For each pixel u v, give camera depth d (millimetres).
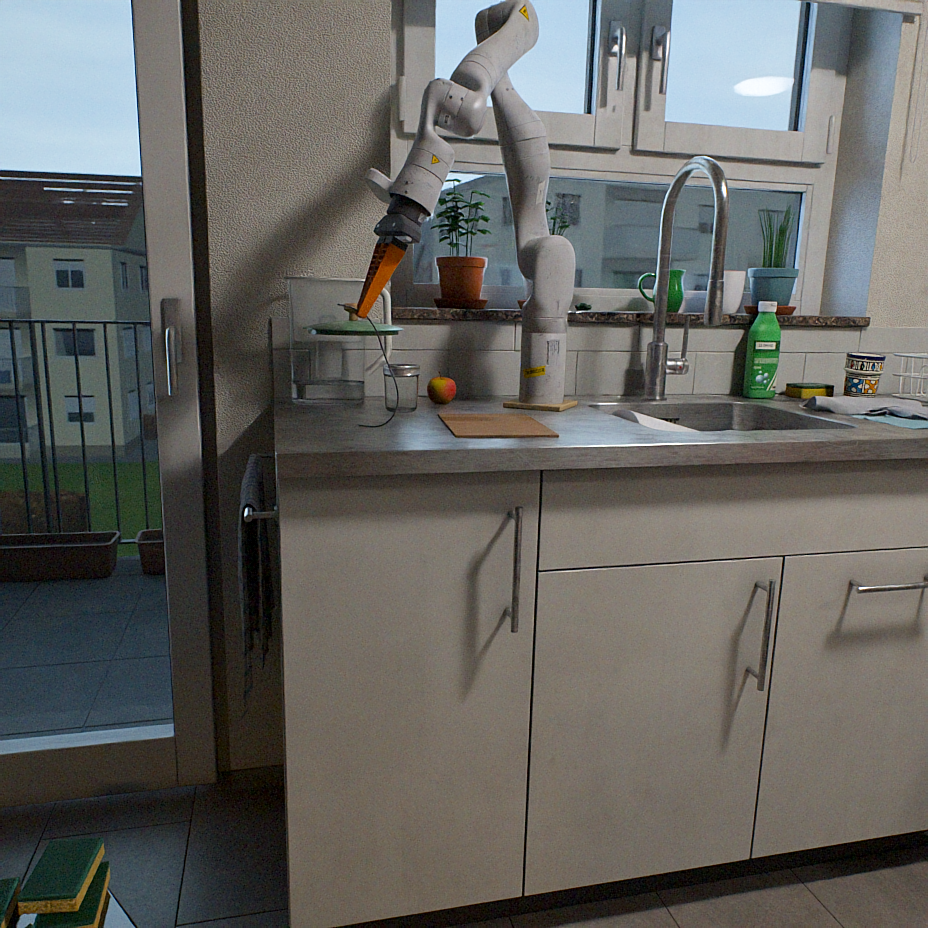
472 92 1229
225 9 1489
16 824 1675
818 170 2030
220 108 1521
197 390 1625
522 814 1330
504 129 1469
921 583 1379
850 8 1960
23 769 1699
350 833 1260
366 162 1605
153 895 1486
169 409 1618
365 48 1560
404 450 1119
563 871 1375
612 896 1500
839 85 1995
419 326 1691
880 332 1967
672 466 1261
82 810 1725
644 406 1716
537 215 1554
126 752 1745
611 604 1287
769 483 1311
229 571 1711
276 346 1630
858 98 1959
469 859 1324
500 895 1354
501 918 1449
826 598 1388
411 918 1403
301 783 1222
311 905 1270
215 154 1536
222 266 1581
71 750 1715
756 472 1300
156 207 1535
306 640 1176
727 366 1886
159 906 1459
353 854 1269
